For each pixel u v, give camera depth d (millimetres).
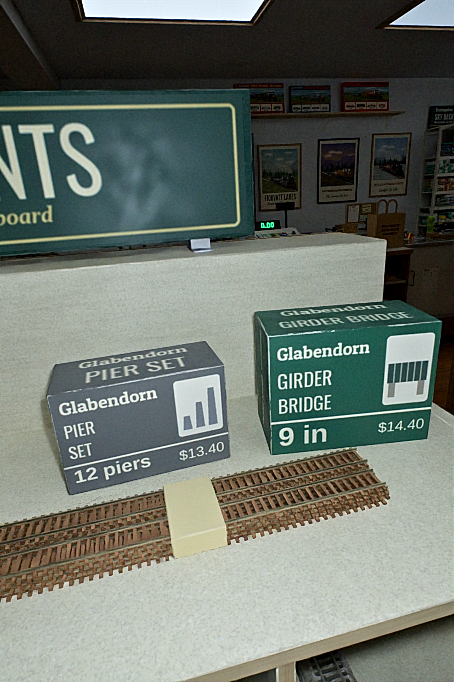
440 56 4221
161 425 364
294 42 3564
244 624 244
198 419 373
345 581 267
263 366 396
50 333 437
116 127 435
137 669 224
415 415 397
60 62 3717
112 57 3667
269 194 5085
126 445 360
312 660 393
